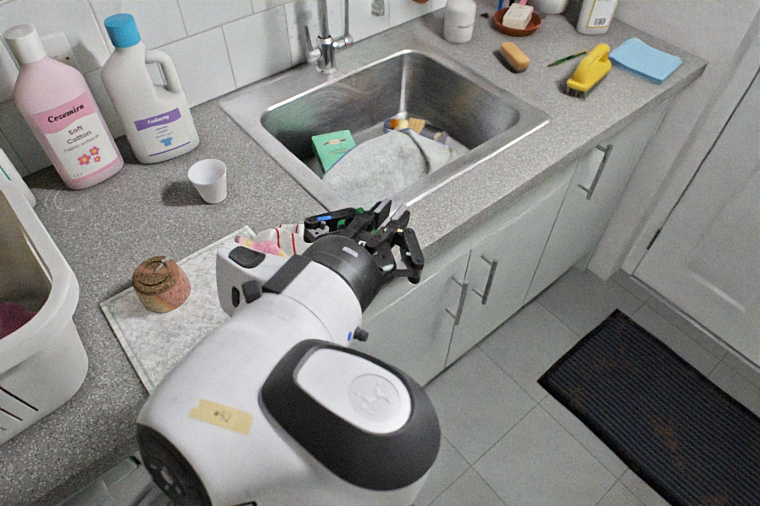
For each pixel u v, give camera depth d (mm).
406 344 1204
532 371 1703
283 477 284
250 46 1110
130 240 867
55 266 579
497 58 1249
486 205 928
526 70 1216
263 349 327
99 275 820
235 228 887
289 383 298
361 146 1161
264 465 284
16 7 796
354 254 433
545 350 1753
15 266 748
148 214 906
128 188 948
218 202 923
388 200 559
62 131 850
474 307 1363
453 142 1309
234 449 282
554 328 1809
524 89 1165
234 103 1116
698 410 1612
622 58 1231
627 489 1466
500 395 1648
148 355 726
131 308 775
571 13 1407
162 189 947
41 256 588
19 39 740
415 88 1332
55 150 866
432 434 308
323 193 940
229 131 1057
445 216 909
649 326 1817
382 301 979
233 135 1049
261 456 285
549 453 1532
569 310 1857
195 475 273
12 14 798
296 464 285
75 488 642
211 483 275
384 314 1021
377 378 315
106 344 741
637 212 1673
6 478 620
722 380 1685
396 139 1137
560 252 1581
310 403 290
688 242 1692
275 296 366
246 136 1047
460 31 1264
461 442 1551
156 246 859
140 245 860
